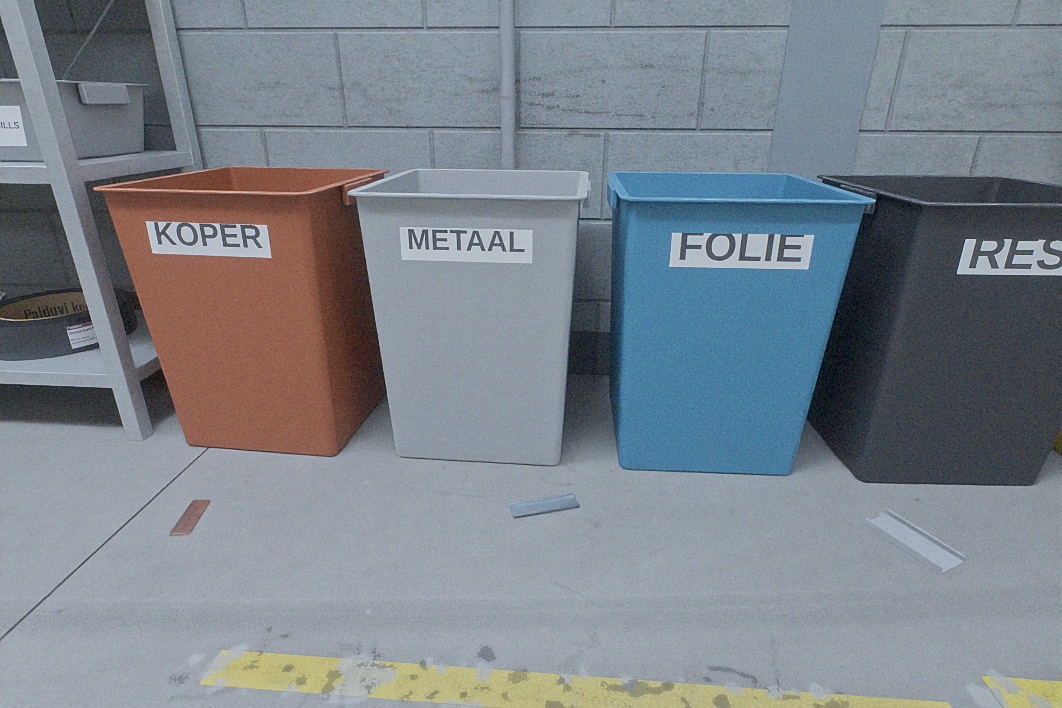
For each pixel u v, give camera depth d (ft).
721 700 2.321
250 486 3.604
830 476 3.728
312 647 2.540
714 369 3.441
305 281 3.381
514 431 3.723
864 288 3.544
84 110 3.762
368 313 4.219
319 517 3.337
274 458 3.889
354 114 4.450
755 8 3.987
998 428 3.468
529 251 3.216
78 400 4.632
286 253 3.323
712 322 3.320
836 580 2.912
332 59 4.315
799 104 4.174
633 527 3.270
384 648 2.537
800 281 3.190
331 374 3.708
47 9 4.335
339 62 4.319
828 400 4.040
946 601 2.791
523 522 3.305
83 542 3.139
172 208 3.298
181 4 4.252
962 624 2.668
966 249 3.026
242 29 4.284
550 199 3.059
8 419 4.350
